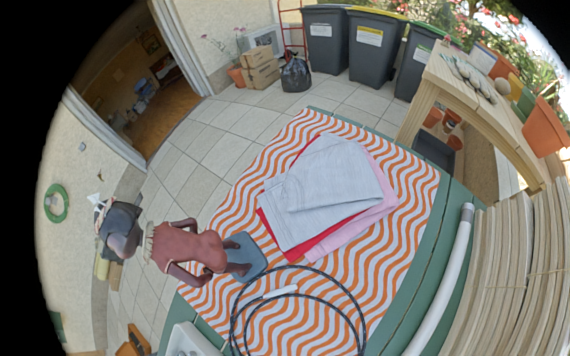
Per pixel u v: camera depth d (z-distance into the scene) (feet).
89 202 1.457
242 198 0.796
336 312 0.644
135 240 0.233
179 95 5.686
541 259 0.216
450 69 0.624
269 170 0.840
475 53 0.629
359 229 0.708
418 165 0.838
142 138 4.840
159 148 4.252
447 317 0.602
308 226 0.670
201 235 0.404
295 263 0.707
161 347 0.534
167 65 5.611
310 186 0.688
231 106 4.480
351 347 0.594
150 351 2.090
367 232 0.737
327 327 0.625
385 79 4.310
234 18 2.411
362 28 2.445
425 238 0.724
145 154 4.312
